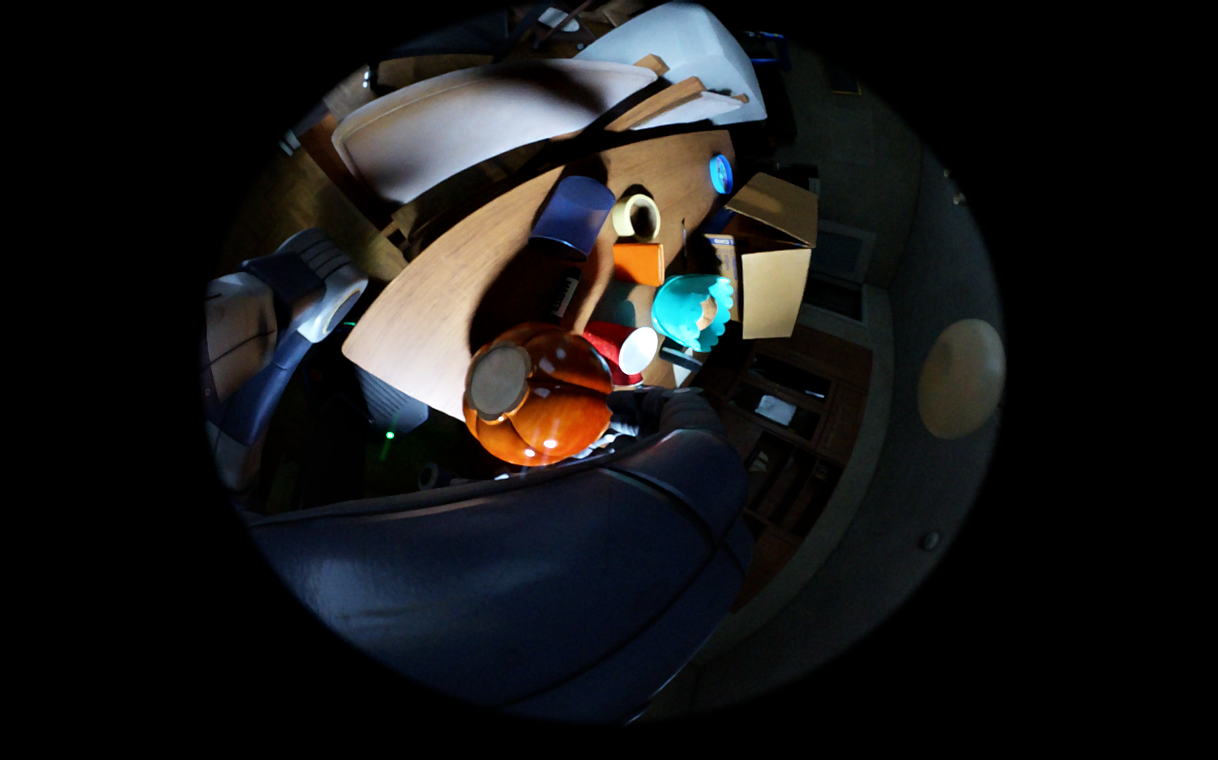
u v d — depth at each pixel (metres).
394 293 0.170
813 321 2.087
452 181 0.546
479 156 0.168
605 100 0.146
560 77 0.073
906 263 0.979
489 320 0.263
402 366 0.204
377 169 0.071
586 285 0.343
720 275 0.552
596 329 0.353
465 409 0.195
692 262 0.523
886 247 1.202
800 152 1.173
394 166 0.084
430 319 0.211
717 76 0.177
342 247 0.380
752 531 1.183
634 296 0.428
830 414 1.230
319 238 0.068
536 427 0.168
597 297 0.368
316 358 0.325
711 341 0.519
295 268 0.050
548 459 0.194
